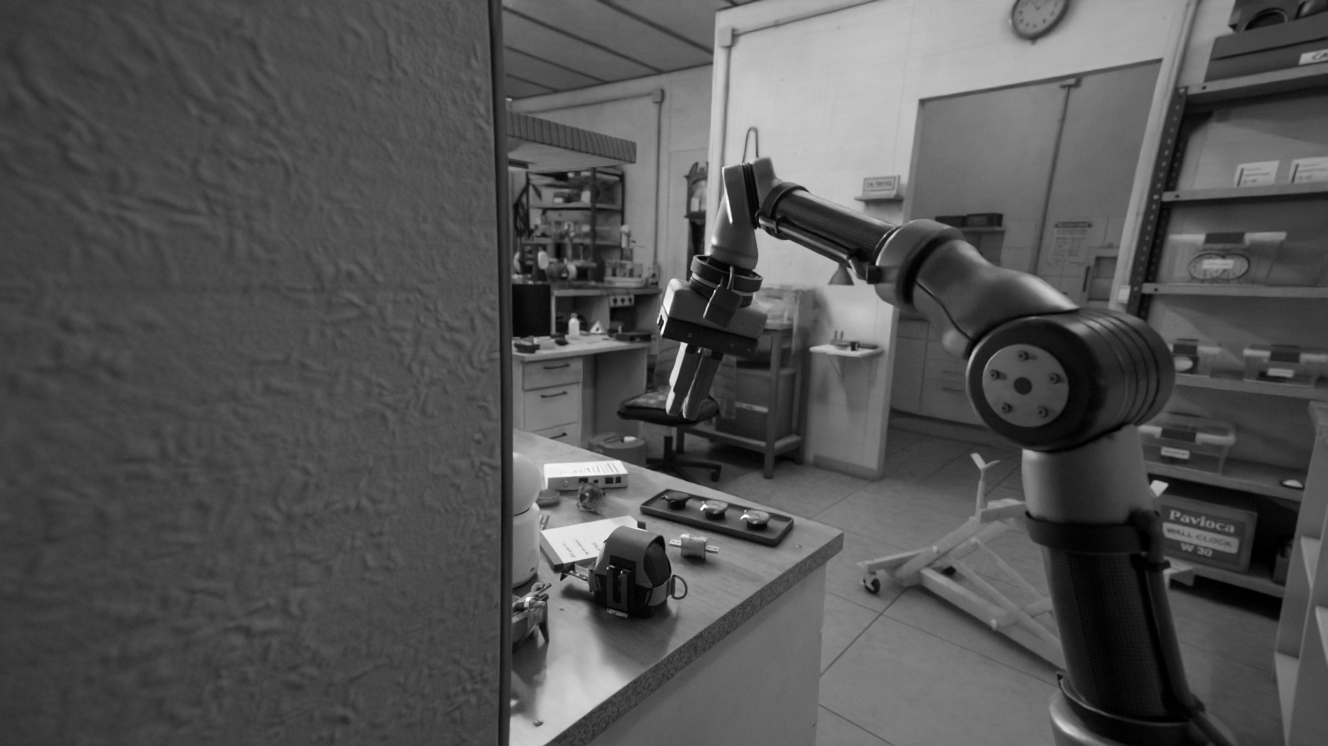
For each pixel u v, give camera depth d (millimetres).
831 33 3705
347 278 315
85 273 250
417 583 368
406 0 321
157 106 259
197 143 268
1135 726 354
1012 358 365
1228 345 2839
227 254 279
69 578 261
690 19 4311
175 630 288
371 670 356
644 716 666
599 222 5837
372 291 324
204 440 283
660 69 5417
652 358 5239
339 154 306
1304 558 2007
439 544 375
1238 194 2469
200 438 282
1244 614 2625
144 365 265
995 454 4518
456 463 375
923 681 2052
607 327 5061
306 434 311
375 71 313
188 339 274
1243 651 2379
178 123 264
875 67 3573
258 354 292
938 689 2022
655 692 675
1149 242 2619
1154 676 354
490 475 394
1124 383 342
